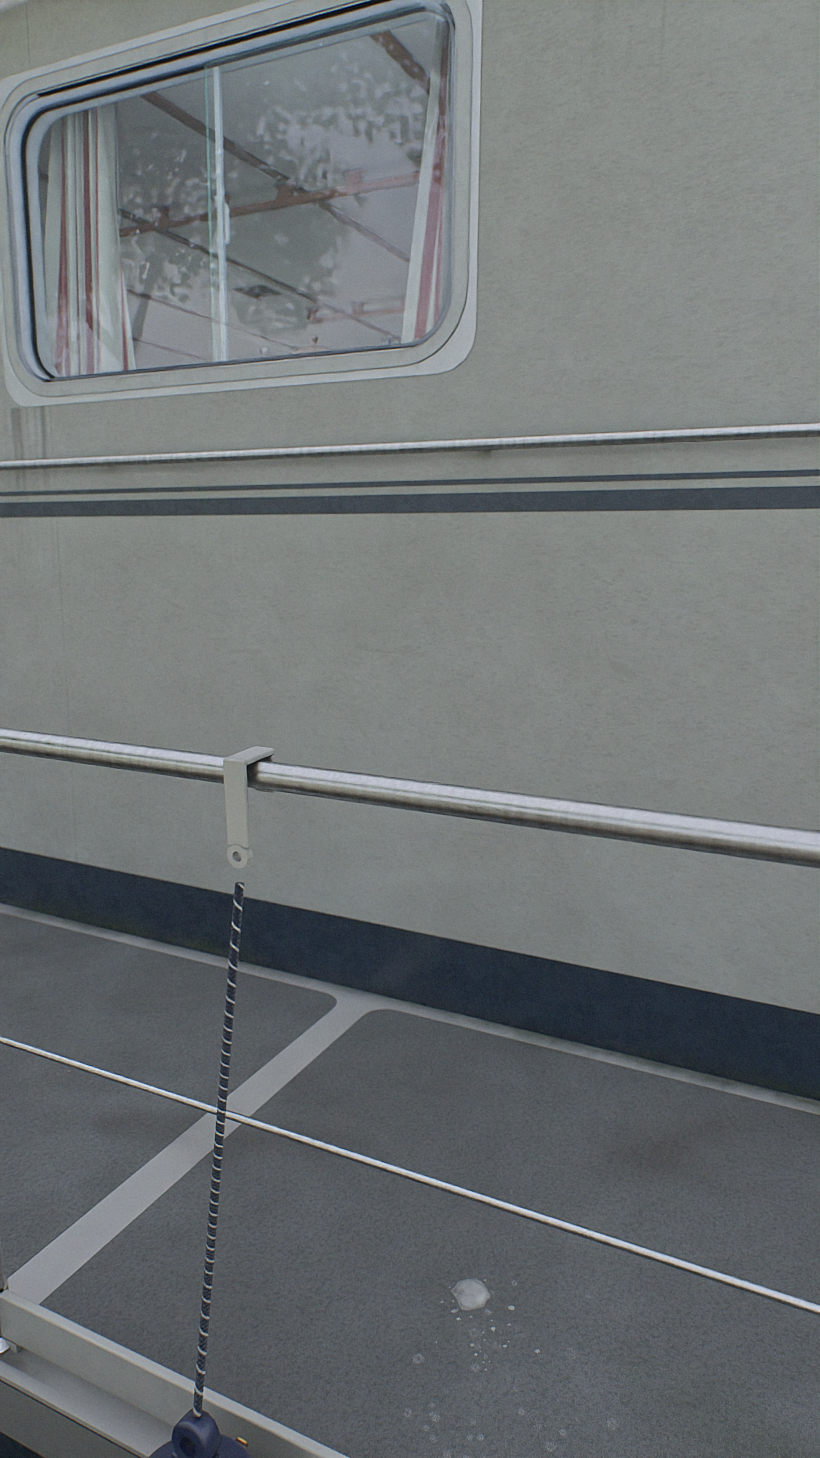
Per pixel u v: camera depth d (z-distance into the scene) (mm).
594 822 671
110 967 2109
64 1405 1031
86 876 2326
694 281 1499
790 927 1594
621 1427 1010
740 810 1599
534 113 1566
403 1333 1129
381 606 1841
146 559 2083
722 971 1658
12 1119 1545
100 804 2266
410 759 1868
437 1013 1914
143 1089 933
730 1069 1679
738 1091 1646
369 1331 1131
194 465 1985
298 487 1880
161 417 2003
